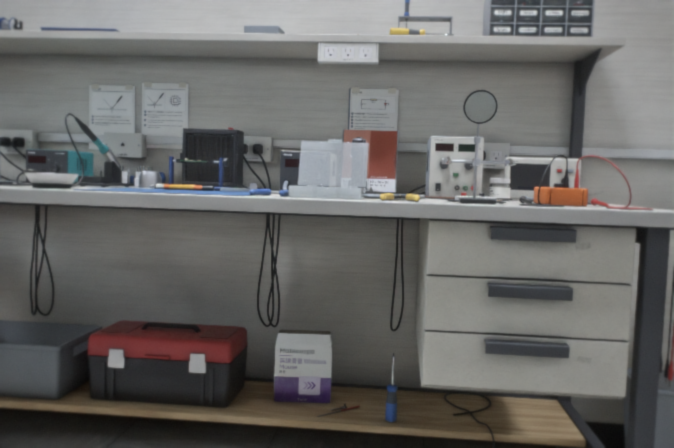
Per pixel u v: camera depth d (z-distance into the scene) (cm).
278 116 198.3
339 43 170.7
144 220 204.6
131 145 198.6
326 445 191.2
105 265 206.8
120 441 189.3
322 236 199.5
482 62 191.5
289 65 197.0
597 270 127.1
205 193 134.8
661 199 189.3
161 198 131.4
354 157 156.5
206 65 199.4
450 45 170.1
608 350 127.9
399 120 194.9
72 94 204.1
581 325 128.1
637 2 186.3
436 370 131.4
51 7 202.8
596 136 189.8
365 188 158.8
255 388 191.3
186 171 180.7
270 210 129.4
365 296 199.5
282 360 179.4
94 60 202.6
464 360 130.8
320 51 171.3
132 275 206.2
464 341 130.5
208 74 199.5
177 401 175.1
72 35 177.1
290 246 200.7
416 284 197.7
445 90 193.0
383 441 195.5
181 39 174.3
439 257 129.8
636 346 129.2
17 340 201.9
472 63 191.8
